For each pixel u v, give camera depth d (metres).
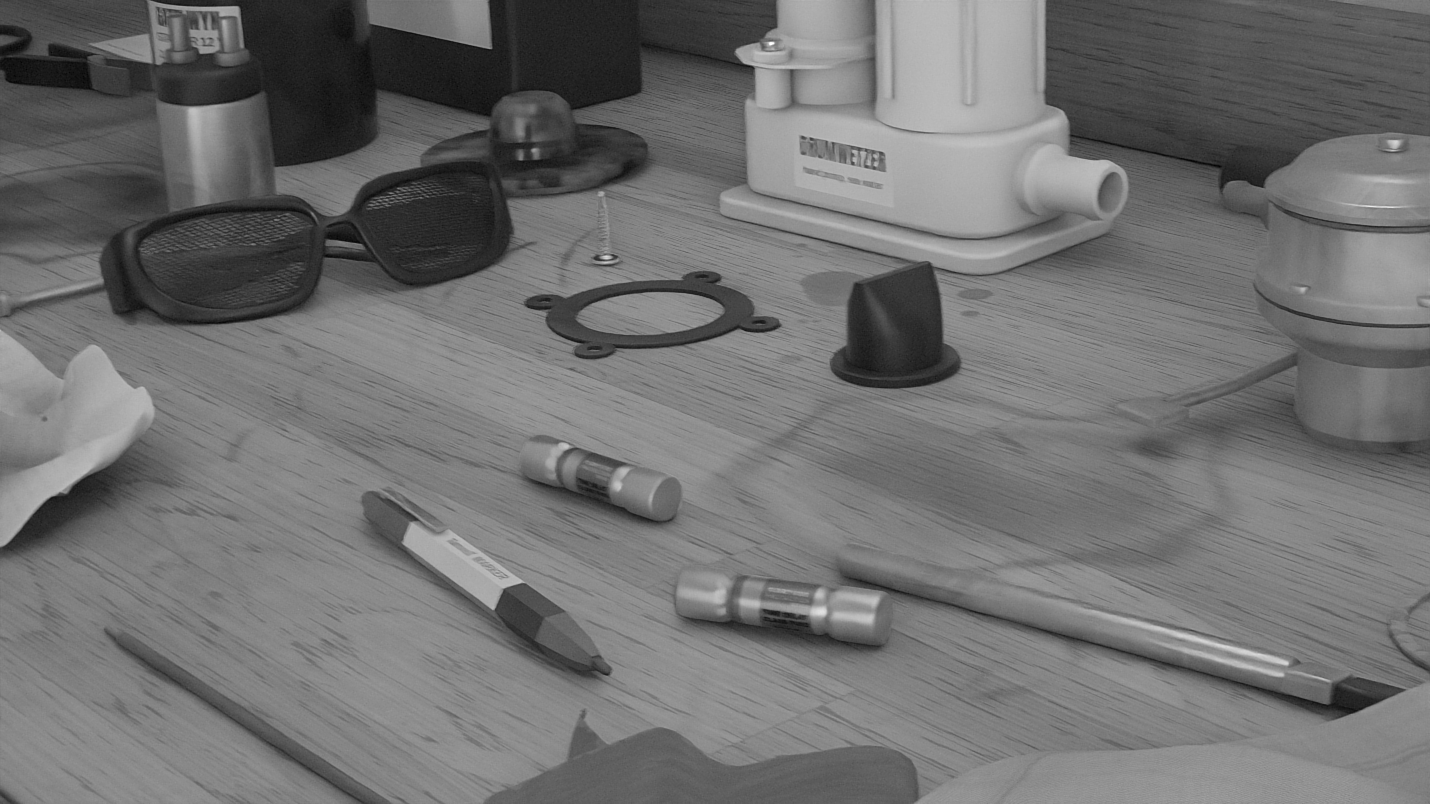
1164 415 0.712
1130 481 0.699
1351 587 0.627
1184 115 1.008
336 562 0.671
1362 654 0.592
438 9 1.146
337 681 0.604
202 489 0.725
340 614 0.640
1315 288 0.692
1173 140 1.016
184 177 0.971
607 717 0.579
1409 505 0.674
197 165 0.967
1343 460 0.706
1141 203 0.960
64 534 0.698
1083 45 1.040
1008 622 0.617
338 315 0.874
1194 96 1.001
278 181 1.050
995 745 0.558
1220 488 0.691
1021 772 0.508
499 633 0.625
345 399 0.792
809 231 0.935
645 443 0.744
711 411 0.767
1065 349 0.806
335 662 0.613
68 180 1.066
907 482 0.706
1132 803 0.481
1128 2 1.016
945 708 0.576
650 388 0.789
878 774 0.526
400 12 1.170
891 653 0.604
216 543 0.687
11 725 0.590
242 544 0.686
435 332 0.852
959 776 0.524
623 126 1.113
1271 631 0.606
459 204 0.948
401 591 0.651
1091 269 0.884
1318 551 0.649
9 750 0.578
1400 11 0.933
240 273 0.876
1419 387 0.701
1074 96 1.052
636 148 1.042
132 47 1.320
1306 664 0.573
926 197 0.899
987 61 0.882
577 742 0.539
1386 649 0.594
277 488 0.723
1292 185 0.700
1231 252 0.896
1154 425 0.710
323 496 0.716
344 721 0.584
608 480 0.691
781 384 0.787
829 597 0.608
